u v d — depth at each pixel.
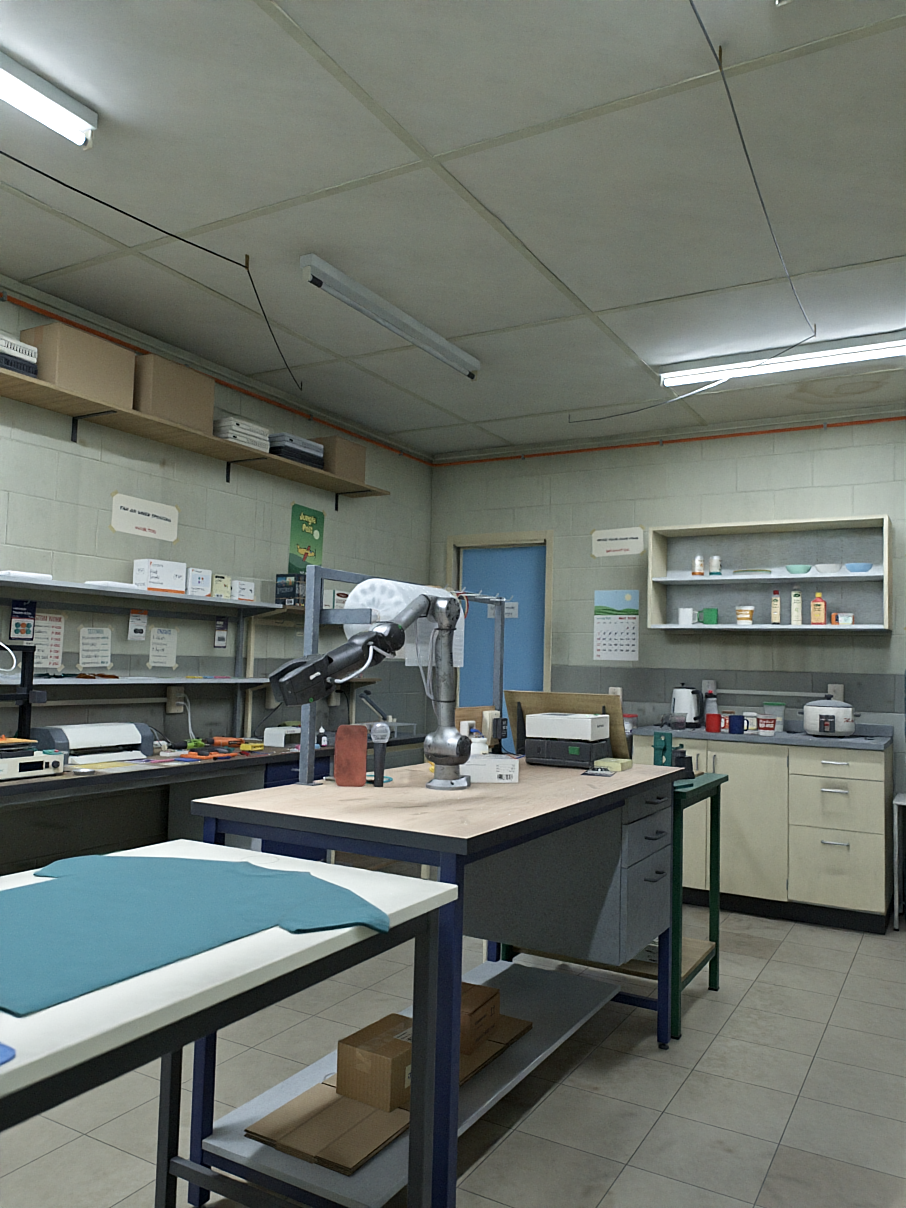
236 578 4.423
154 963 1.141
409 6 1.915
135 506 3.885
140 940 1.232
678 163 2.483
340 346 4.000
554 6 1.904
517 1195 2.020
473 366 4.096
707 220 2.793
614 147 2.414
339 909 1.411
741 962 3.673
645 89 2.169
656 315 3.556
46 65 2.138
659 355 4.009
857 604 4.676
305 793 2.120
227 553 4.370
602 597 5.388
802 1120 2.391
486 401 4.780
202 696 4.220
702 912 4.414
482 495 5.847
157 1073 2.564
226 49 2.065
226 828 1.947
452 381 4.456
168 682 3.778
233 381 4.413
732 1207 1.996
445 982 1.651
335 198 2.719
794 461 4.894
